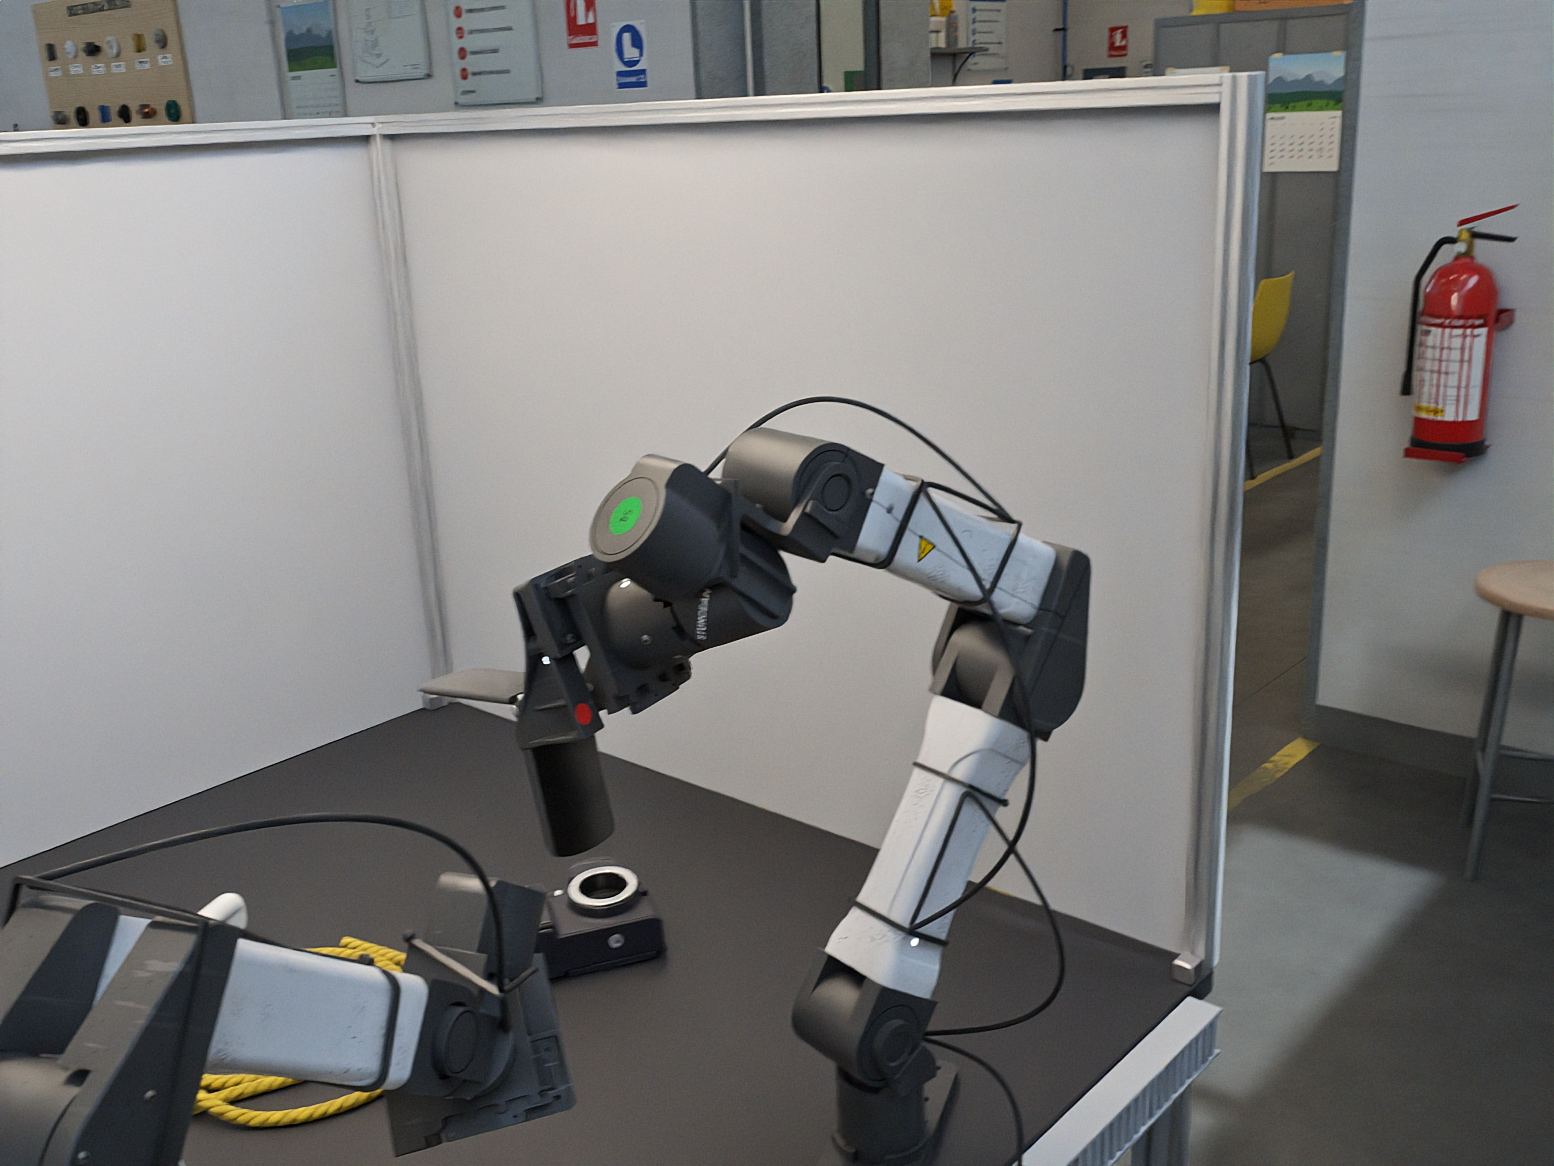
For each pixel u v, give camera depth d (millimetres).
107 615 1612
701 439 1543
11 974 590
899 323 1342
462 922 856
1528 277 3172
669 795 1668
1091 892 1365
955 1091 1150
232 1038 639
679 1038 1232
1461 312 3119
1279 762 3655
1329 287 6644
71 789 1615
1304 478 6238
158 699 1672
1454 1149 2316
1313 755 3685
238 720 1751
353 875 1523
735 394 1496
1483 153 3167
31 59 7254
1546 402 3211
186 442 1645
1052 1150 1086
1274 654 4344
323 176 1714
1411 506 3457
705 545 837
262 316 1687
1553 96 3054
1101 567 1269
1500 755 3225
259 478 1719
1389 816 3364
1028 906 1407
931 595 1398
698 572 838
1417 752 3592
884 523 914
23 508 1527
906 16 5184
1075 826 1357
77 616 1588
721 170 1432
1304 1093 2460
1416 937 2889
